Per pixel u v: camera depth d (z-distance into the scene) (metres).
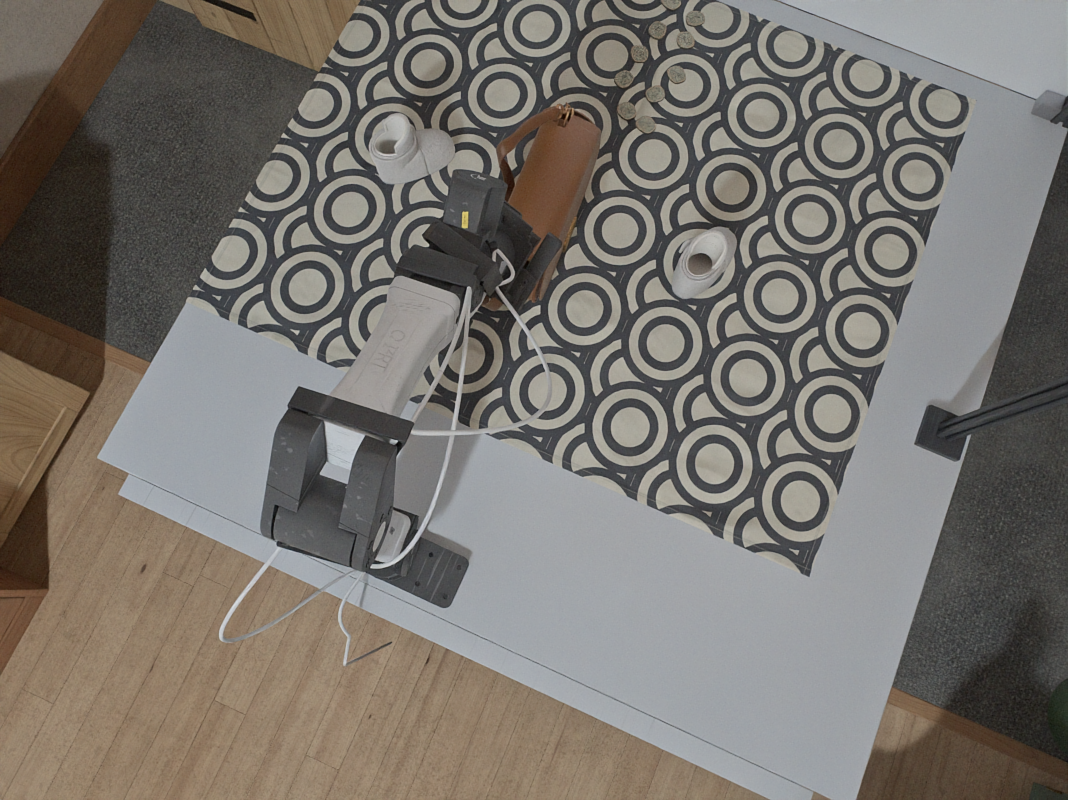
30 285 2.002
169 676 1.793
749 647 0.986
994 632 1.843
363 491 0.585
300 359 1.062
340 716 1.779
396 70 1.166
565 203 0.982
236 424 1.041
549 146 0.989
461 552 1.007
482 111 1.152
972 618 1.850
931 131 1.156
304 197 1.116
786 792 0.951
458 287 0.707
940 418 1.045
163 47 2.166
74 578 1.839
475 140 1.141
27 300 1.993
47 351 1.964
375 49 1.173
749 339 1.078
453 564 0.993
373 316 1.077
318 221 1.108
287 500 0.602
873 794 1.759
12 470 1.732
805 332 1.082
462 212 0.747
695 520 1.020
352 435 0.596
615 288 1.092
